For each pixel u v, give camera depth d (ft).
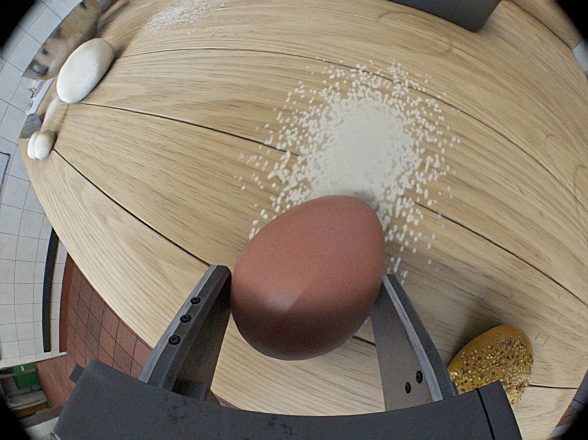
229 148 0.472
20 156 2.014
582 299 0.255
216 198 0.457
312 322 0.209
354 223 0.249
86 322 3.898
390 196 0.401
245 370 0.393
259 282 0.225
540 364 0.265
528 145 0.360
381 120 0.426
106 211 0.515
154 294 0.449
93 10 0.643
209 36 0.568
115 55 0.704
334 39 0.485
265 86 0.486
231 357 0.402
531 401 0.242
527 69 0.380
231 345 0.406
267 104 0.476
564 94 0.336
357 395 0.353
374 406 0.342
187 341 0.172
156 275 0.455
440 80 0.423
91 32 0.783
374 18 0.488
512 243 0.344
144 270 0.463
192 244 0.451
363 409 0.344
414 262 0.379
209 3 0.631
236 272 0.260
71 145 0.631
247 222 0.438
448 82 0.419
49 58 0.581
